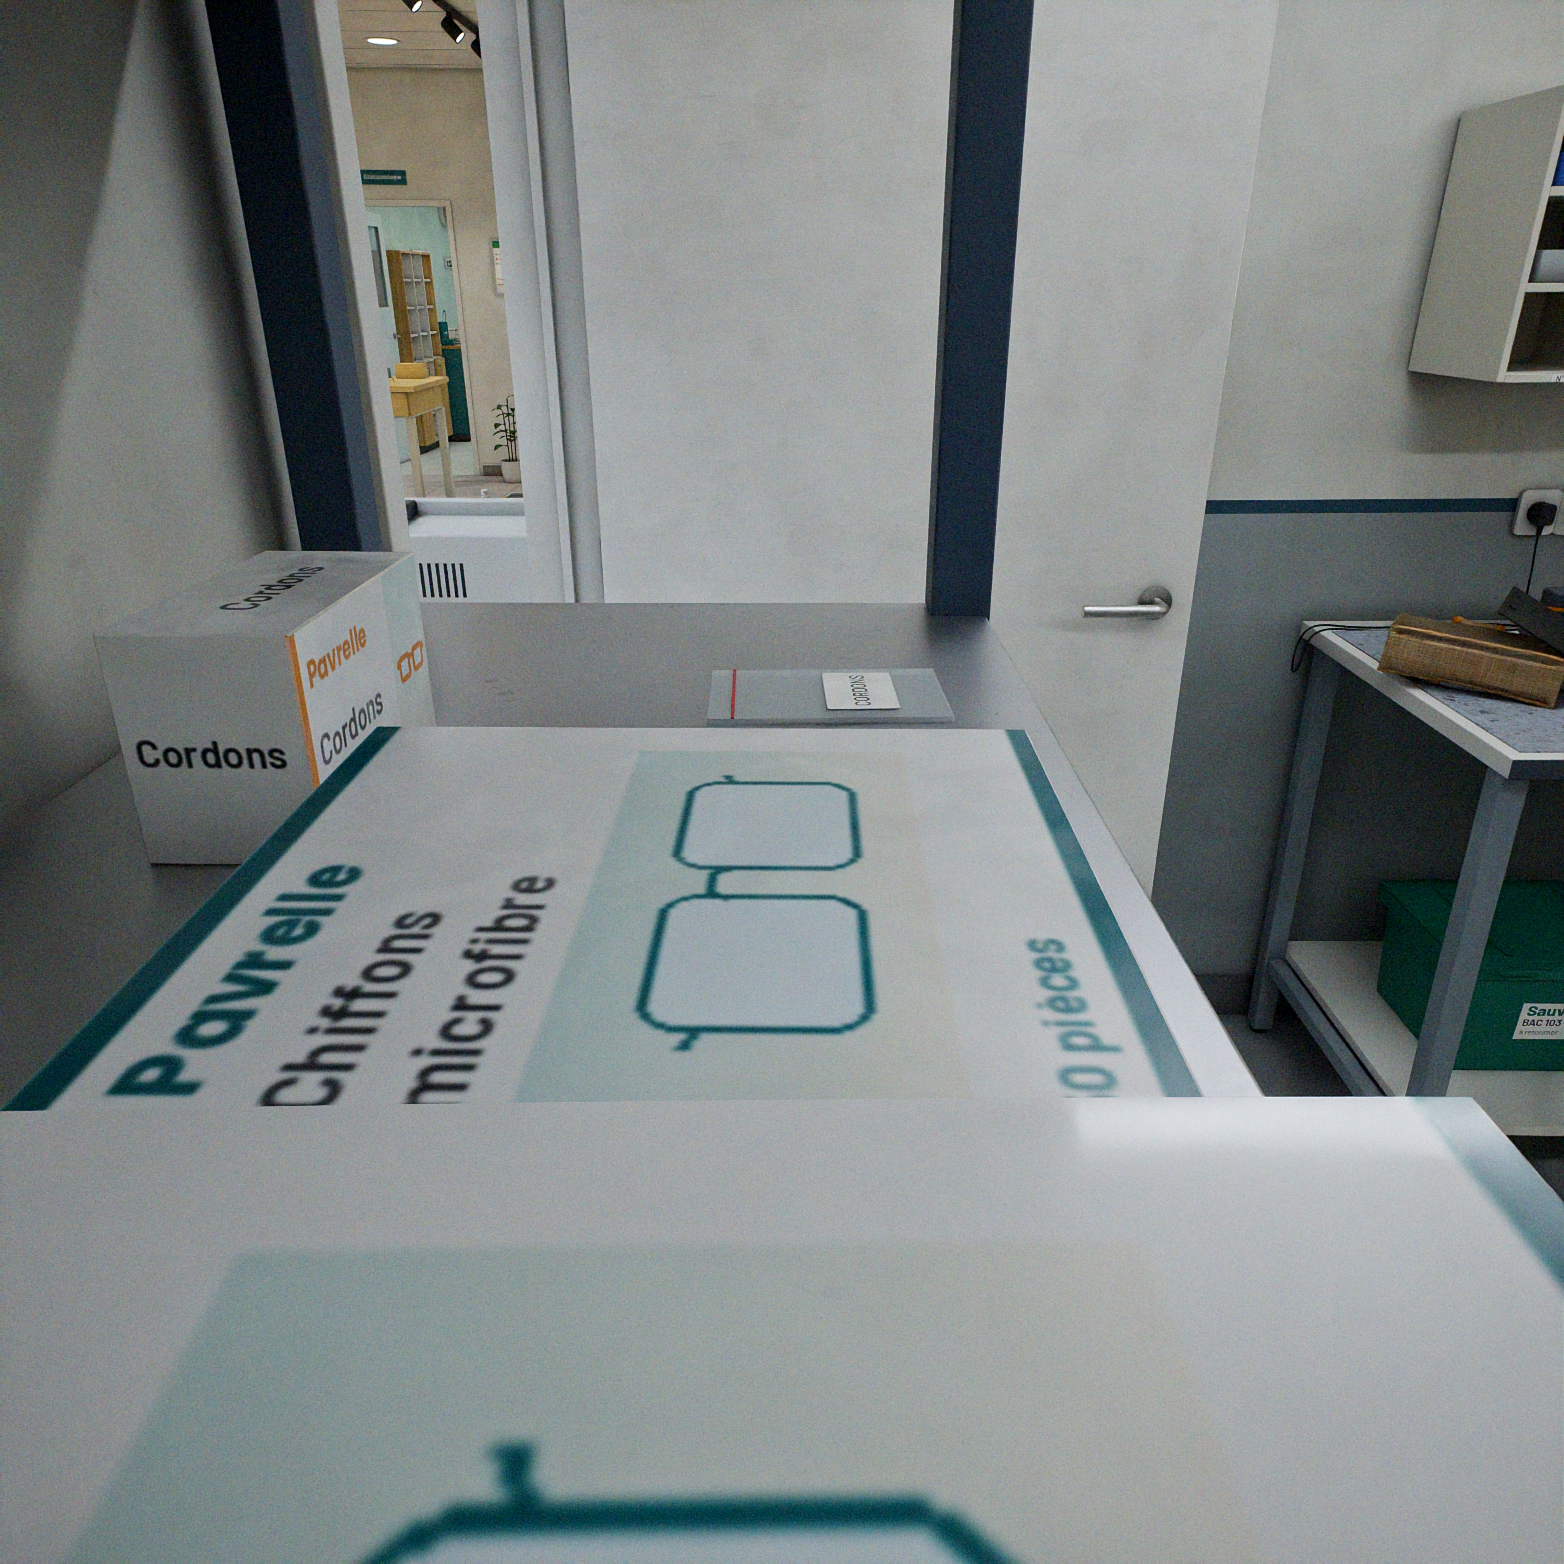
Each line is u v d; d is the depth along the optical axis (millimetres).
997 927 196
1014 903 203
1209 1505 63
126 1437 67
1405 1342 72
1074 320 1641
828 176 1560
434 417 11255
